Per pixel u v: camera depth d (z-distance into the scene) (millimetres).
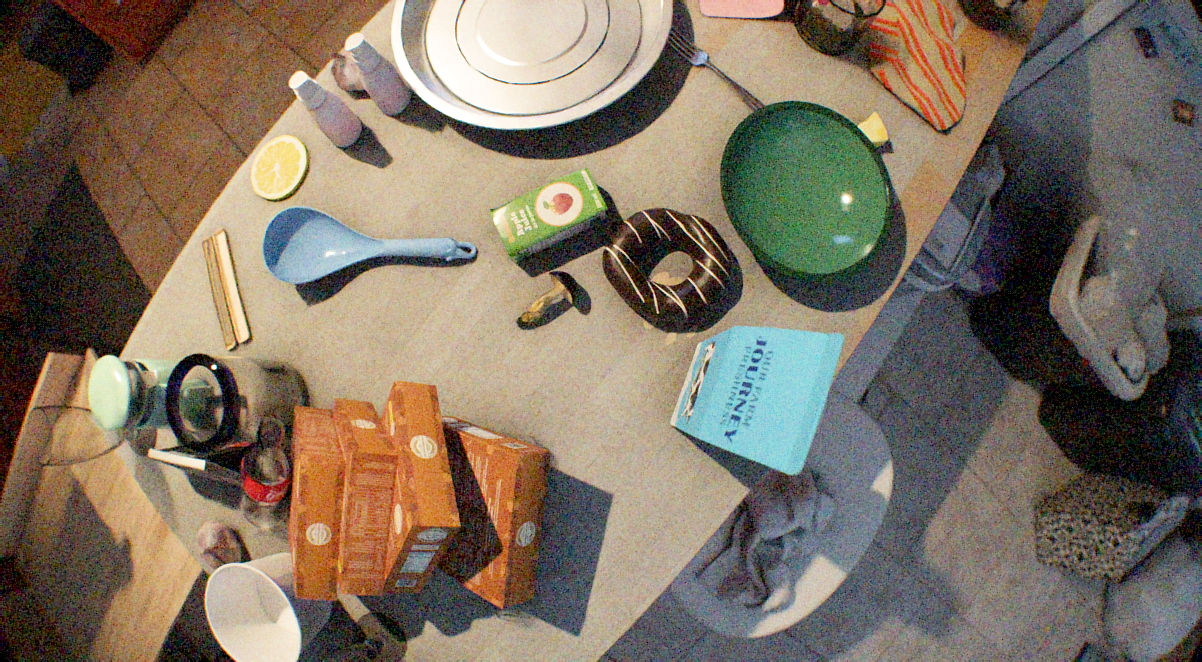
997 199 1245
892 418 1465
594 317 565
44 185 1546
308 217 553
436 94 540
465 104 567
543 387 558
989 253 1305
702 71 589
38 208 1537
